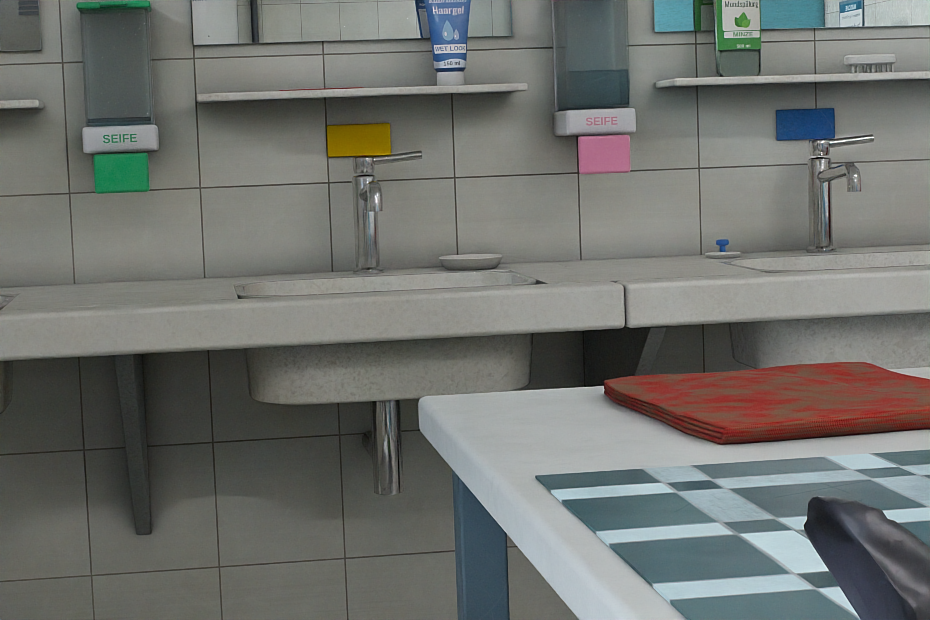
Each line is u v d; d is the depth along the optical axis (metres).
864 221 2.970
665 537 0.872
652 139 2.904
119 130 2.667
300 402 2.437
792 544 0.847
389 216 2.851
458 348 2.453
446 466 2.900
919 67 2.961
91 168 2.776
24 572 2.813
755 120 2.927
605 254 2.909
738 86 2.918
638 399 1.270
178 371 2.822
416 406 2.884
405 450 2.887
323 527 2.878
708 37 2.903
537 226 2.888
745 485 0.993
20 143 2.756
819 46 2.932
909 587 0.607
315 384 2.432
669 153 2.910
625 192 2.905
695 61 2.904
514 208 2.880
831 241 2.879
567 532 0.900
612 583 0.793
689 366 2.946
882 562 0.610
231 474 2.849
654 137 2.904
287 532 2.870
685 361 2.944
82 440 2.809
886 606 0.606
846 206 2.963
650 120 2.901
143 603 2.846
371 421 2.628
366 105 2.831
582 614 0.826
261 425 2.849
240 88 2.799
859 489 0.970
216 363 2.830
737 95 2.919
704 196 2.925
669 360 2.940
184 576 2.852
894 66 2.954
